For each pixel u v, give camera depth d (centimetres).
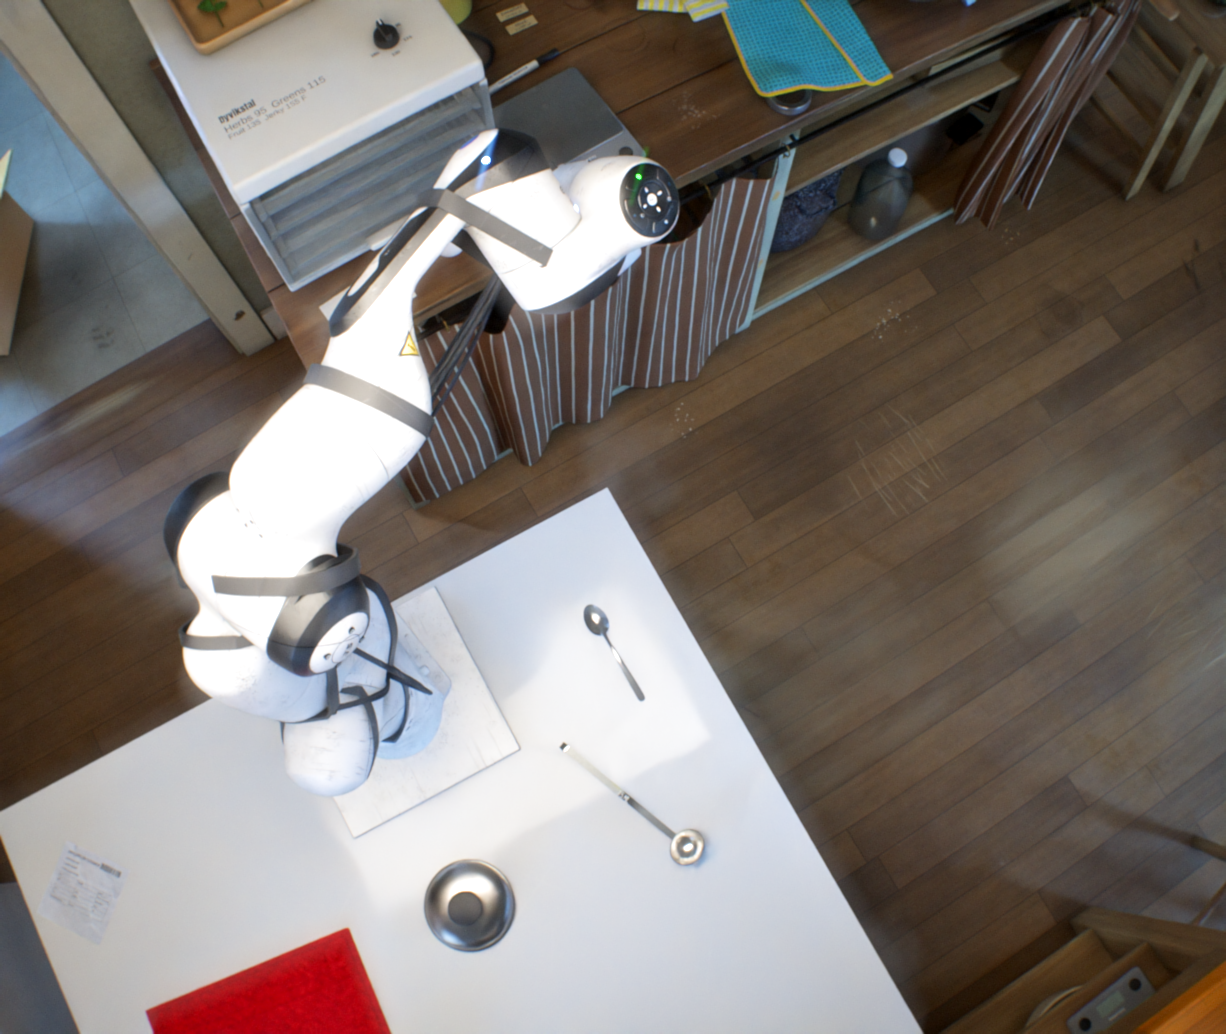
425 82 132.4
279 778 155.1
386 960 147.9
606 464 243.0
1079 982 199.9
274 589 88.6
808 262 251.7
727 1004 146.2
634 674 159.6
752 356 250.3
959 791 222.4
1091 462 243.0
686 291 203.2
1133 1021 151.1
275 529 87.1
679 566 236.4
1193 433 245.1
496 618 161.9
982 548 237.3
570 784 155.0
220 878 150.9
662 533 238.5
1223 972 141.3
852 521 239.1
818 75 166.2
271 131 130.5
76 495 241.2
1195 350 251.2
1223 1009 138.7
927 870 217.8
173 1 135.6
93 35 150.0
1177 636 231.4
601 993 146.7
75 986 146.2
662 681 159.3
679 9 169.7
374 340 89.3
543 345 190.2
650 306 197.5
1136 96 242.6
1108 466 242.7
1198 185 264.6
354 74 132.9
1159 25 218.8
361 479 89.0
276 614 89.3
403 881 151.1
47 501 240.8
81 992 145.9
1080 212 261.8
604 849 152.4
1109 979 177.6
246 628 91.1
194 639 95.7
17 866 151.0
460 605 162.5
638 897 150.5
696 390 247.9
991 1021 198.1
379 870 151.5
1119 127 242.5
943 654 230.7
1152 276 256.8
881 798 222.1
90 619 232.9
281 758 156.0
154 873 151.0
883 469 242.5
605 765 155.8
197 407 247.2
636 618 161.9
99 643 231.4
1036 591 234.5
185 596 234.5
